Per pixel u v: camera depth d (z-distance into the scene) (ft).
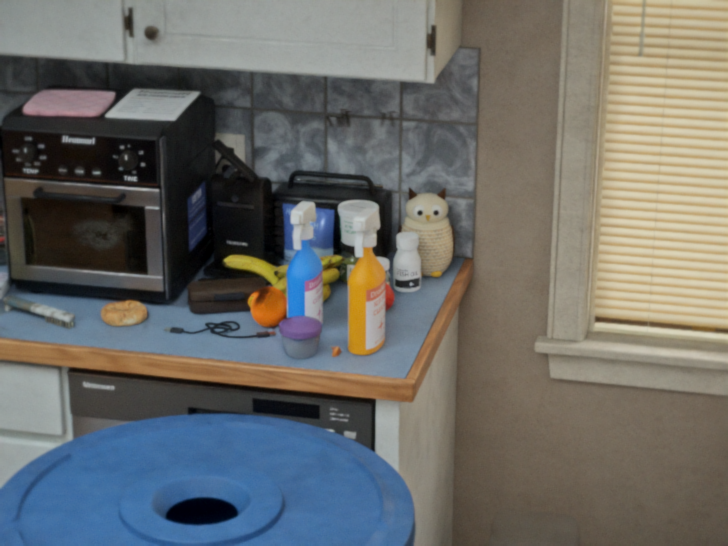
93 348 10.474
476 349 12.225
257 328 10.781
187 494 9.207
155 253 10.847
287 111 11.874
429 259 11.531
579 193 11.570
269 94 11.849
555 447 12.363
